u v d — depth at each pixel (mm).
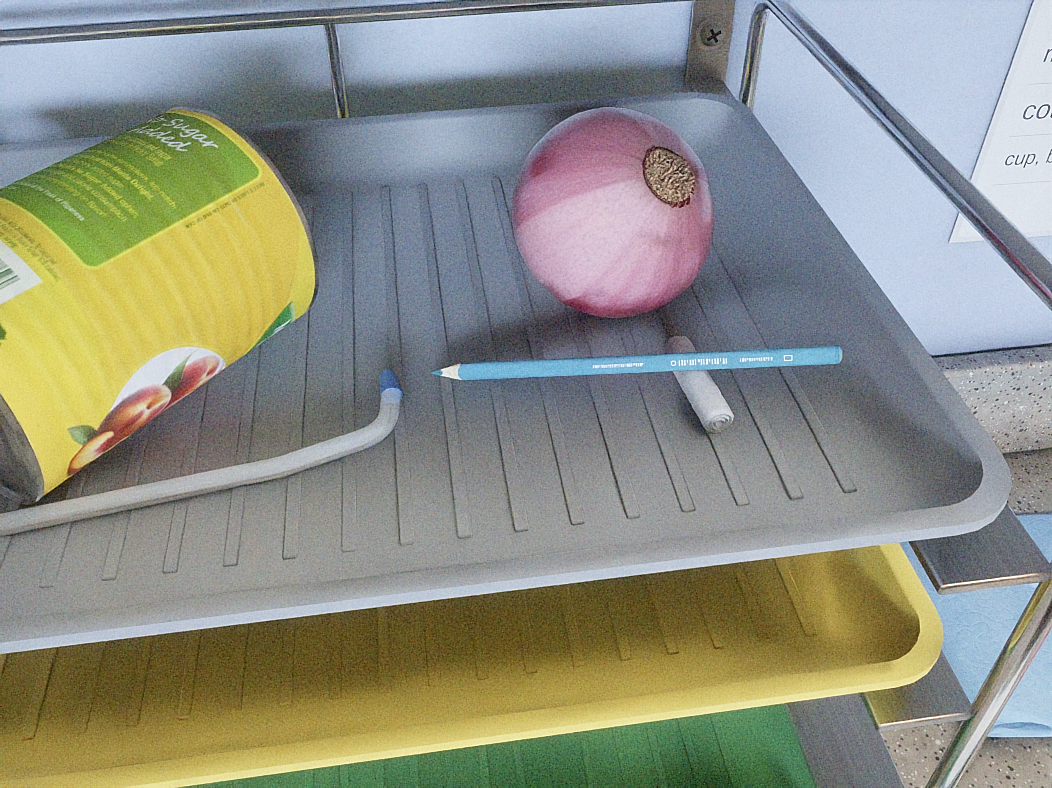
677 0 406
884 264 604
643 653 310
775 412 292
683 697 277
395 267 355
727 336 321
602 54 487
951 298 631
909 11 495
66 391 237
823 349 284
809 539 231
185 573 249
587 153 289
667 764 427
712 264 354
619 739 436
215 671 307
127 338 247
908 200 574
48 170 260
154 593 245
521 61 484
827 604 323
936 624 294
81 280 239
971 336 656
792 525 234
